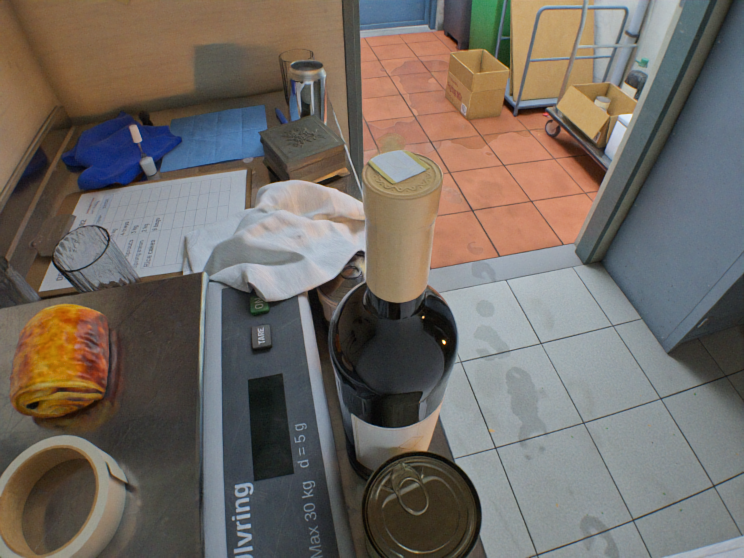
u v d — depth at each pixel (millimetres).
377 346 205
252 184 649
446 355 214
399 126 2382
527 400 1282
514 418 1246
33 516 257
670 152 1209
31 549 243
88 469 281
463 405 1281
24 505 262
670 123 1177
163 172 681
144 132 753
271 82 867
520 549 1008
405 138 2294
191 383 327
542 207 1886
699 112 1076
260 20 770
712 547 376
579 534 1021
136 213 607
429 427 276
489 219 1839
